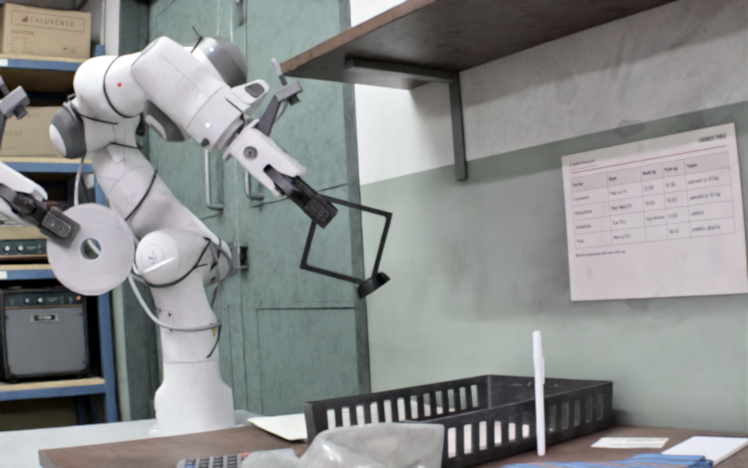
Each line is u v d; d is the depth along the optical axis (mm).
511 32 1142
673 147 1021
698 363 991
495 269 1303
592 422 1039
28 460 1236
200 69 1125
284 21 2057
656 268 1046
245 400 2249
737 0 930
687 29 997
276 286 2092
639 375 1069
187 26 2584
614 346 1106
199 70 1123
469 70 1347
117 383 2895
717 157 965
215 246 1544
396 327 1516
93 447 1107
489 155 1312
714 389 969
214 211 2397
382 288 1550
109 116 1383
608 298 1113
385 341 1544
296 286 2009
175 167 2650
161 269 1420
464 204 1362
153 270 1422
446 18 1068
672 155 1022
